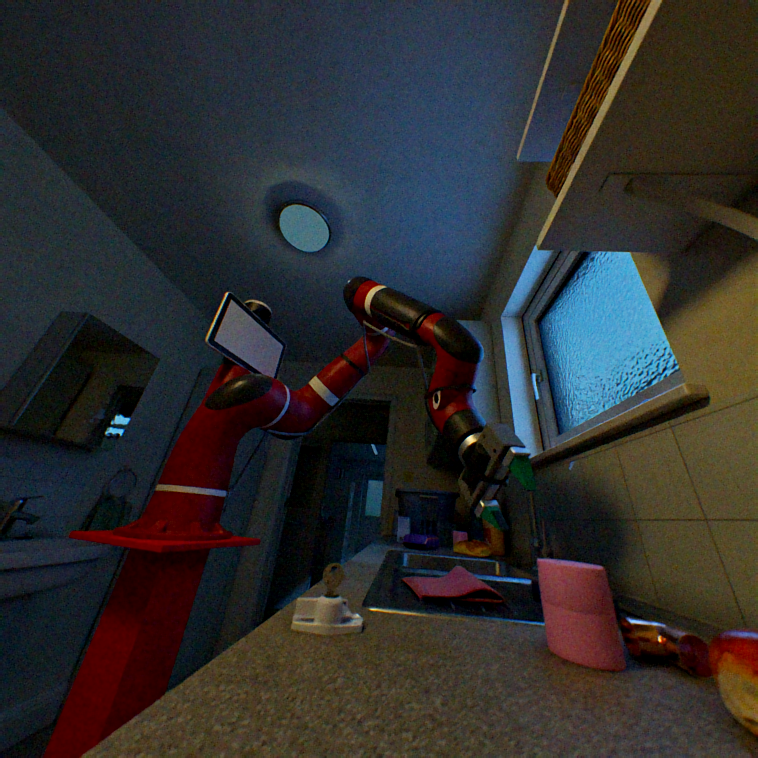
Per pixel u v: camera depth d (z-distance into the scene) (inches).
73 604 57.95
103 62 39.09
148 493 73.65
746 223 14.36
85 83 41.24
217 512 24.36
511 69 36.73
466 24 33.71
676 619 16.72
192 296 82.15
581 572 11.01
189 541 20.46
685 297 19.83
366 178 49.91
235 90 40.67
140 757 5.03
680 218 17.90
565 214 18.23
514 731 6.47
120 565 66.16
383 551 39.30
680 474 19.27
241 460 81.57
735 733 7.05
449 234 58.35
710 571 17.10
